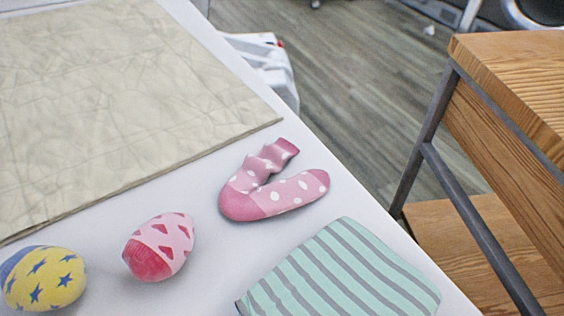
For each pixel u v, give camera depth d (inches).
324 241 17.46
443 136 76.48
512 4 93.72
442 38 108.89
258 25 111.67
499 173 23.88
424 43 106.26
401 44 105.42
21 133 23.98
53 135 23.99
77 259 16.11
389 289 15.95
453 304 16.80
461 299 16.98
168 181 21.67
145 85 28.27
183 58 31.18
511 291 22.48
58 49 31.91
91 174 21.46
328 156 23.59
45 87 27.65
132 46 32.68
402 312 15.10
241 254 18.33
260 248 18.61
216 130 24.67
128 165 22.21
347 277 16.44
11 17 36.22
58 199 20.08
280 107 27.22
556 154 17.86
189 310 16.25
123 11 37.81
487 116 24.49
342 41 105.71
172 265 16.41
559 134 17.67
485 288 32.88
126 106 26.23
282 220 19.89
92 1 39.71
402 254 18.60
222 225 19.54
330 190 21.53
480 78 22.74
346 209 20.55
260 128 25.28
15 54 30.85
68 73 29.24
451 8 110.44
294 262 16.72
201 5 58.32
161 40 33.77
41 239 18.61
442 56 101.02
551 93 20.18
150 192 21.03
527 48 23.91
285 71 67.87
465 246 35.97
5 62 29.98
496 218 38.54
